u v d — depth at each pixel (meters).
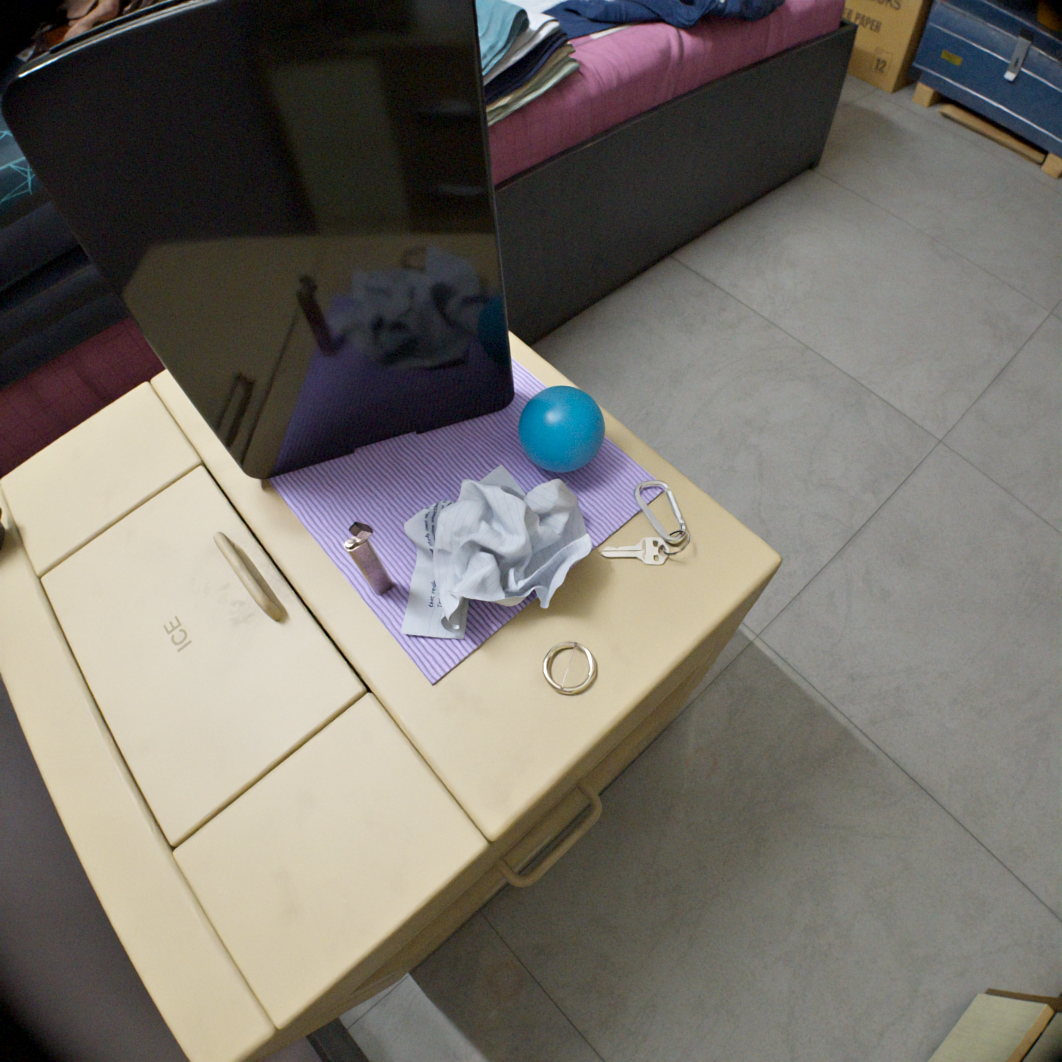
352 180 0.338
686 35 1.072
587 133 1.059
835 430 1.237
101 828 0.392
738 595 0.468
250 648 0.455
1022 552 1.100
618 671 0.442
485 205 0.380
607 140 1.077
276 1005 0.345
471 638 0.452
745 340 1.356
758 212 1.577
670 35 1.060
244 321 0.388
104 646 0.456
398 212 0.364
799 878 0.861
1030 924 0.811
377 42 0.282
